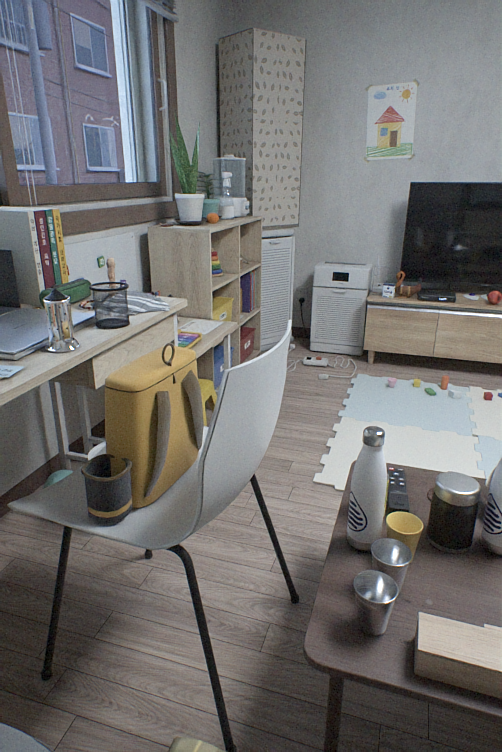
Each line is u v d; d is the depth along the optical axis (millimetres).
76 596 1437
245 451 950
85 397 1980
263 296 3245
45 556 1584
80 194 1983
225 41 2854
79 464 2078
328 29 2996
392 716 1130
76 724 1111
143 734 1091
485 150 2968
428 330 2967
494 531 1098
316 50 3050
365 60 2993
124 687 1188
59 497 1071
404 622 950
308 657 883
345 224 3337
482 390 2788
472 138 2967
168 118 2527
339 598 1001
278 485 1946
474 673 815
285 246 3233
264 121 2863
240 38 2755
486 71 2842
